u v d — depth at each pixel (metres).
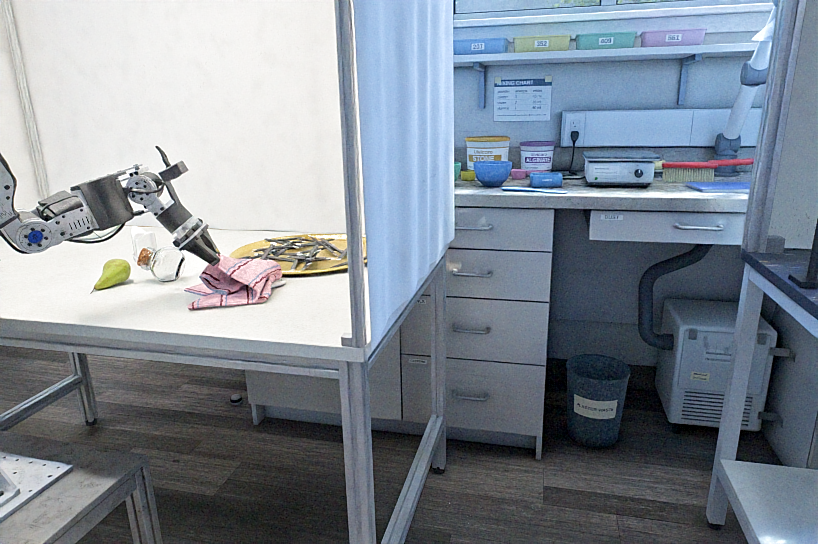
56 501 1.038
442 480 1.811
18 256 1.539
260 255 1.388
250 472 1.870
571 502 1.699
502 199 1.648
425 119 1.211
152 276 1.327
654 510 1.659
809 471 1.457
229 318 1.049
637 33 1.994
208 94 1.719
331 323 1.015
